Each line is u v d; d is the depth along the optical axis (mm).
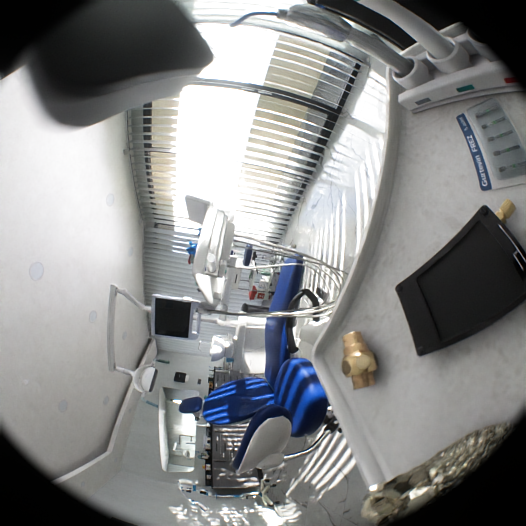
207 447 1816
